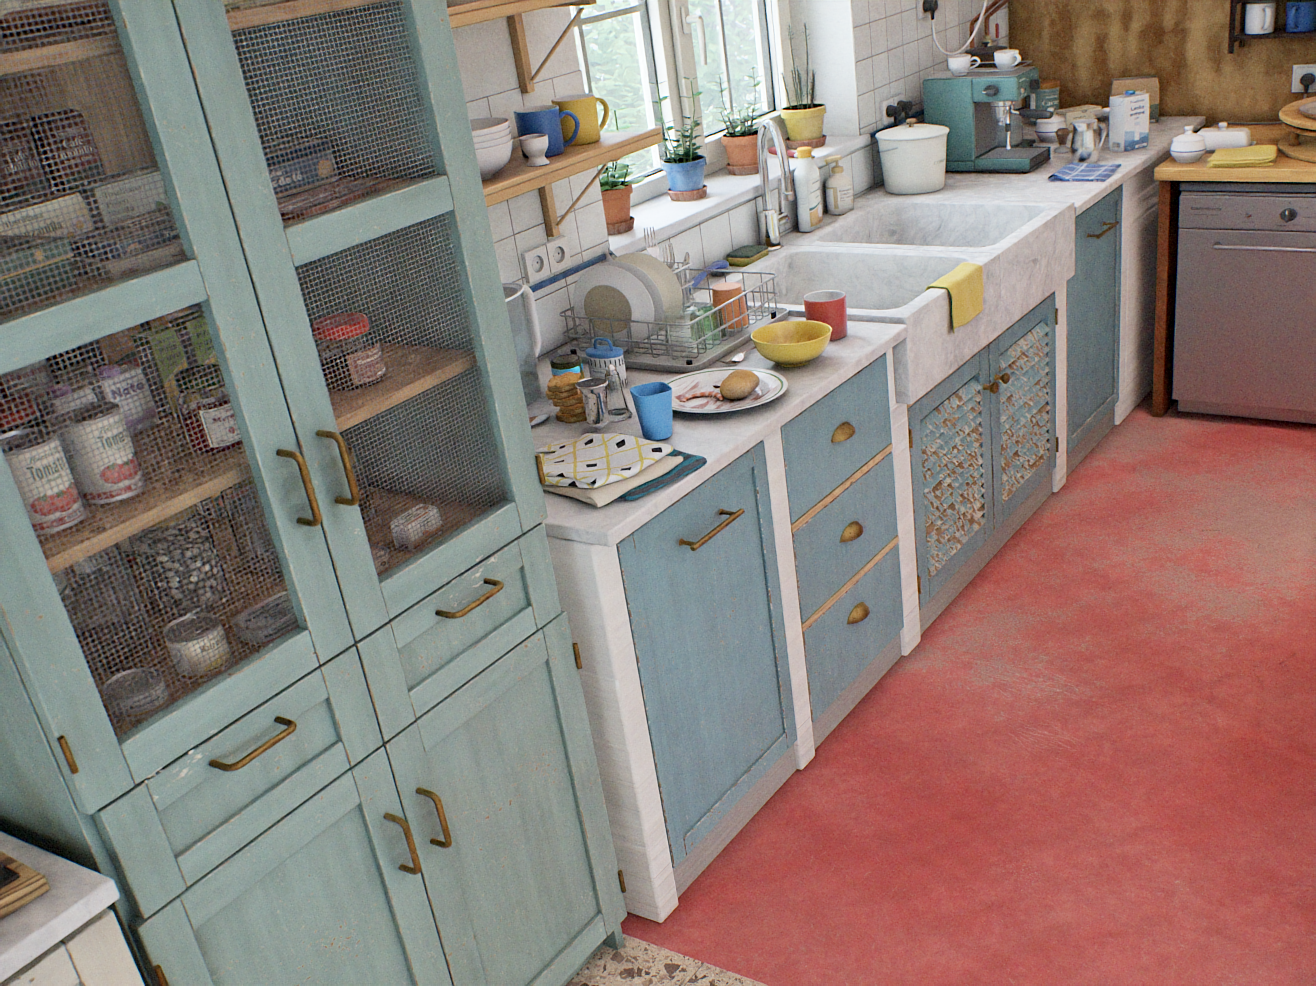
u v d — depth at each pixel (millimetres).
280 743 1721
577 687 2205
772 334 2782
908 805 2761
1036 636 3282
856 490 2895
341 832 1835
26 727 1474
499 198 2388
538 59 2785
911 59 4118
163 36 1419
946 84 3994
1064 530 3756
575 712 2212
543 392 2748
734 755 2664
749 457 2512
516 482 1998
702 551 2445
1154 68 4486
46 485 1514
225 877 1672
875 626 3087
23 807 1580
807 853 2663
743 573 2577
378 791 1866
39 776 1516
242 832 1683
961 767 2854
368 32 1798
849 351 2767
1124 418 4406
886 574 3090
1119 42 4505
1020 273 3367
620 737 2340
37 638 1414
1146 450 4167
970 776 2824
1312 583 3361
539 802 2188
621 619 2259
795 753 2889
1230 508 3765
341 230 1655
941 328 3035
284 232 1588
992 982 2313
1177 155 3999
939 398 3172
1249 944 2325
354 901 1877
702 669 2512
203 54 1460
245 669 1645
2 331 1331
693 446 2405
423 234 1914
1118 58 4529
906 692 3128
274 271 1583
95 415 1574
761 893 2575
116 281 1511
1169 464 4060
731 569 2538
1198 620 3266
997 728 2964
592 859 2322
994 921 2441
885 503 3024
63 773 1484
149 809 1563
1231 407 4291
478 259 1856
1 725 1506
